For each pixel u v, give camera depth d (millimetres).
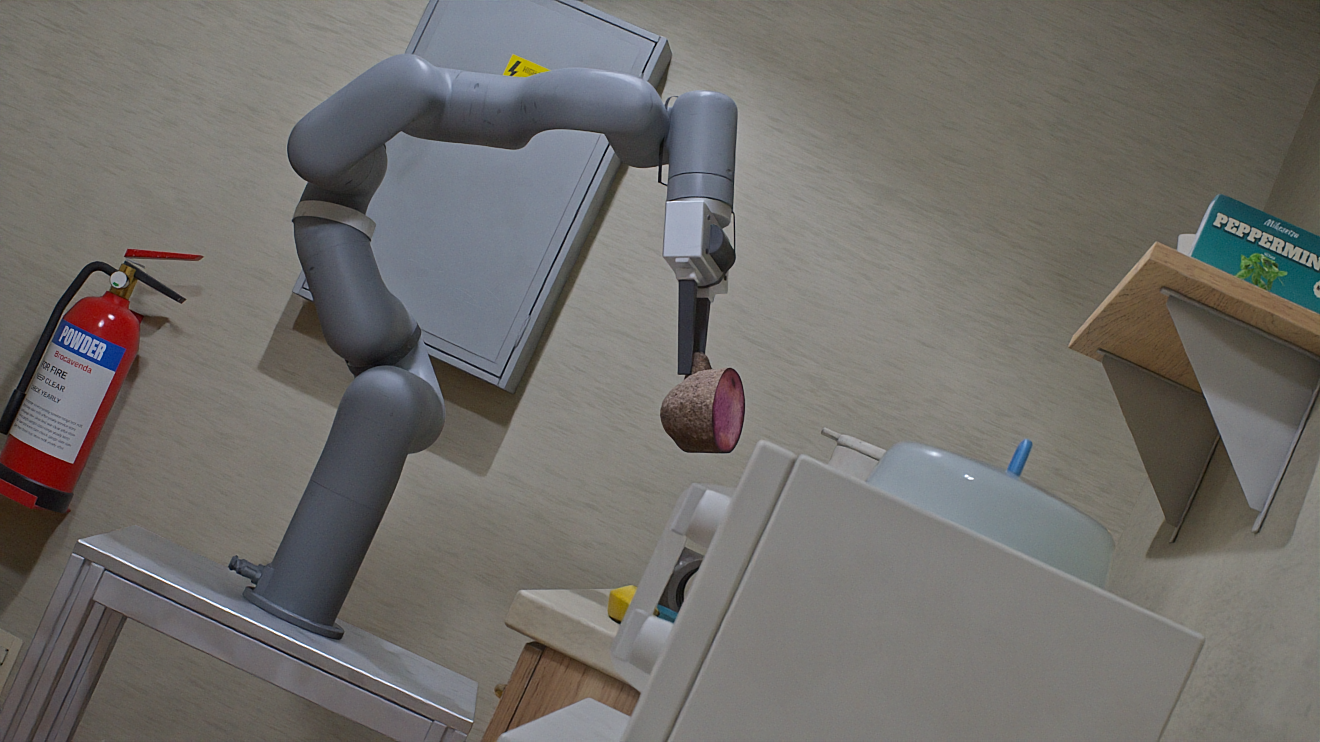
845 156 3215
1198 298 2012
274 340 3273
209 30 3332
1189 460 2551
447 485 3225
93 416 3170
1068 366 3152
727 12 3254
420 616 3209
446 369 3242
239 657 2258
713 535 1493
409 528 3224
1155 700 1416
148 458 3274
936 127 3206
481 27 3189
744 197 3224
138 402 3285
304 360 3265
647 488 3195
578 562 3194
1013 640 1429
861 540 1445
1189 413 2556
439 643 3203
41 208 3331
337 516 2395
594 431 3211
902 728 1430
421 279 3160
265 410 3264
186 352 3285
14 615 3271
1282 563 1818
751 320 3205
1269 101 3161
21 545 3281
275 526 3244
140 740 3233
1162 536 2668
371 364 2496
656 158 2406
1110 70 3189
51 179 3334
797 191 3217
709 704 1444
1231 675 1820
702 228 2286
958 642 1432
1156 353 2419
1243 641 1835
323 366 3261
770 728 1439
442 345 3149
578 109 2334
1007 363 3161
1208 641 2007
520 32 3183
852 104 3222
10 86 3357
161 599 2254
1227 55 3174
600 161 3184
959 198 3192
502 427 3225
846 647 1439
